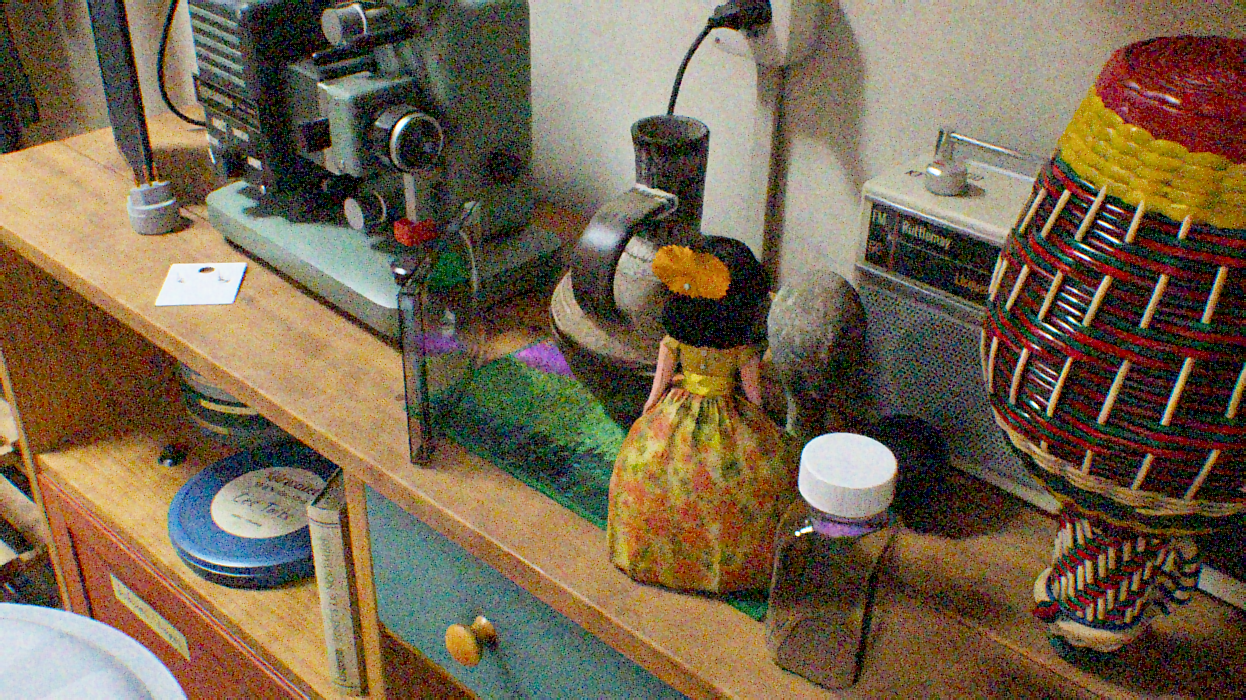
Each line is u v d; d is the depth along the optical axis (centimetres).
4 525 184.5
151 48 158.6
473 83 89.4
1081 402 52.0
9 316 126.1
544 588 71.0
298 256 95.6
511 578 73.0
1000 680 64.2
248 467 127.8
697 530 67.3
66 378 133.5
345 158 88.9
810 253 98.6
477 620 80.0
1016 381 54.6
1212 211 47.4
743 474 66.2
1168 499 52.4
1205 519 53.5
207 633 116.8
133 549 123.9
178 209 108.4
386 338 93.0
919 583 70.6
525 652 77.9
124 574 127.0
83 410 136.5
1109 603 61.9
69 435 136.3
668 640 66.2
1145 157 48.6
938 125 86.6
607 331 76.5
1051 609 63.3
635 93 104.9
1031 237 53.8
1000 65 81.9
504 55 90.5
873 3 86.5
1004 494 78.0
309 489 124.9
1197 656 66.1
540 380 87.9
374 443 81.2
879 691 63.4
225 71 95.5
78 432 137.0
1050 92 80.3
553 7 107.6
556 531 73.9
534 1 108.9
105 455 133.9
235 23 91.7
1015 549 73.4
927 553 72.9
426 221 92.2
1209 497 52.0
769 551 67.8
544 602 74.2
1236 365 48.6
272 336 92.8
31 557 160.2
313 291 99.1
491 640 79.7
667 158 74.5
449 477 78.2
